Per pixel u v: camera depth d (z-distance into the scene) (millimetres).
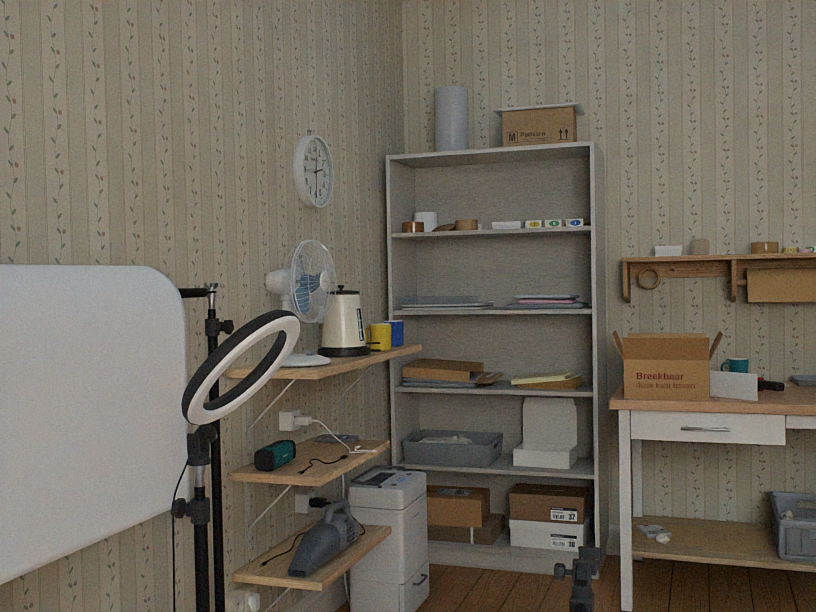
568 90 3814
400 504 3057
